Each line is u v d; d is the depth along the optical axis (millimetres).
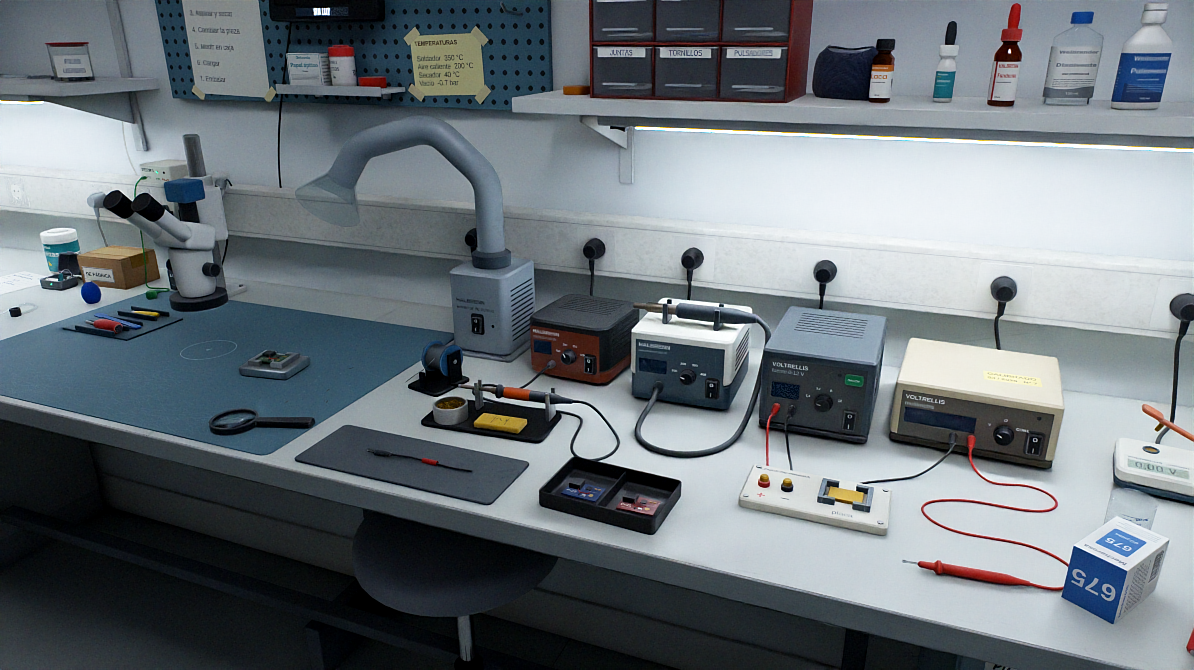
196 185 1358
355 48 1541
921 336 1339
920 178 1260
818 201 1329
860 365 1071
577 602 1802
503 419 1156
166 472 2228
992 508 967
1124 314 1169
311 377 1336
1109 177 1165
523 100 1212
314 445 1114
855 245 1279
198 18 1655
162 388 1298
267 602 1753
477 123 1517
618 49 1163
